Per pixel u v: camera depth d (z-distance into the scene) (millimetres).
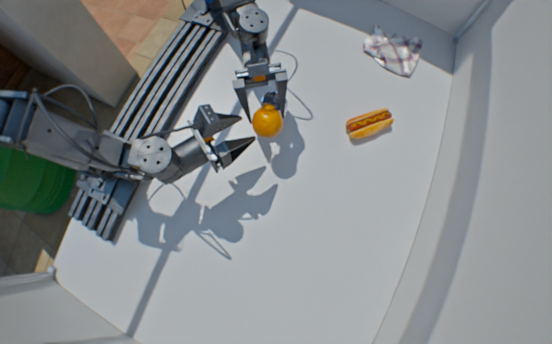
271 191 712
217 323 623
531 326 231
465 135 618
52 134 338
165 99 735
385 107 777
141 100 746
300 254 671
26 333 378
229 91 786
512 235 343
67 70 1277
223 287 648
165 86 746
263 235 683
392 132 757
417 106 781
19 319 398
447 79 810
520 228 331
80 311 578
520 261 304
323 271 660
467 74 705
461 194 545
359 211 699
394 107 778
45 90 1804
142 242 673
